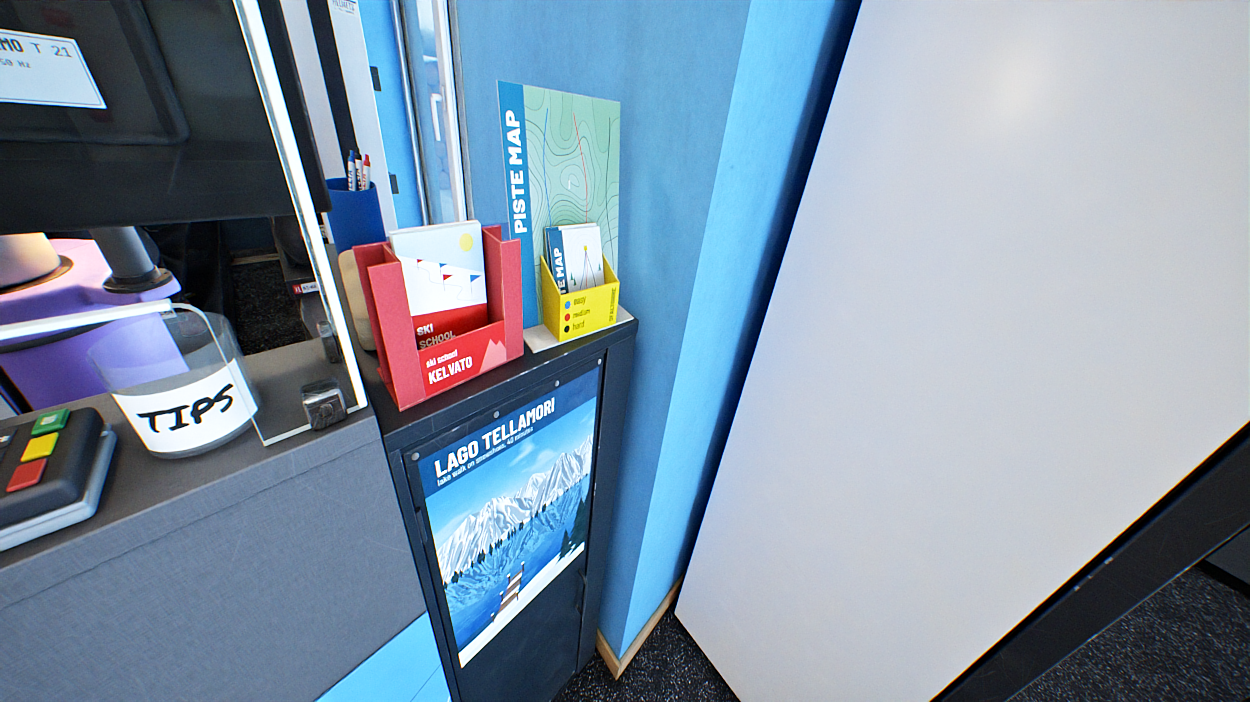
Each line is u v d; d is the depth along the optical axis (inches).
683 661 46.83
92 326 27.13
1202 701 53.90
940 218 20.20
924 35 18.98
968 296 20.10
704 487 43.12
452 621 22.01
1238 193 13.79
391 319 13.45
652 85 20.70
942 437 22.50
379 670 18.46
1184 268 15.00
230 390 11.32
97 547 9.28
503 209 38.02
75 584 9.34
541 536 26.06
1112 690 52.95
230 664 12.98
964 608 23.80
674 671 45.85
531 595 28.23
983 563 22.47
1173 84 14.24
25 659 9.17
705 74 18.21
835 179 23.49
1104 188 15.99
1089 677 53.82
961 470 22.18
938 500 23.45
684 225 21.35
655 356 25.91
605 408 25.67
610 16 21.76
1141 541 17.57
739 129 19.11
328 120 48.26
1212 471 15.68
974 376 20.70
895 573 26.55
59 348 25.98
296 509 12.69
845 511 28.26
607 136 21.32
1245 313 14.25
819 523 30.17
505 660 29.07
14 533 8.53
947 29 18.33
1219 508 15.74
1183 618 64.32
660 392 26.43
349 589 15.51
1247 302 14.17
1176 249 15.04
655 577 41.63
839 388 26.40
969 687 24.69
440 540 18.73
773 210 26.86
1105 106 15.48
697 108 18.97
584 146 20.46
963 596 23.68
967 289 20.06
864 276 23.57
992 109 17.85
